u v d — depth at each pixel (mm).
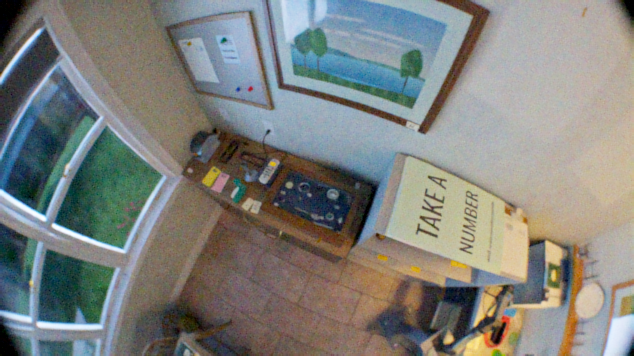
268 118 1005
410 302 1527
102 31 308
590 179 280
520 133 424
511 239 602
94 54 335
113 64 464
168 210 1190
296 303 1549
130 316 849
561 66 182
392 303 1535
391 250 974
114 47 420
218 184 1127
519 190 599
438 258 941
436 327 1283
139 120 767
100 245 670
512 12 186
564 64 170
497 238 600
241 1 441
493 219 639
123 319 768
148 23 518
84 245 538
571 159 321
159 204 1118
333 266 1709
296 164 1191
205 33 588
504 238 607
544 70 231
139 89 685
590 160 249
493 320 578
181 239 1426
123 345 695
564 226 530
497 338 704
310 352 1330
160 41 653
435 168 749
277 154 1225
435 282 1202
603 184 225
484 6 222
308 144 1070
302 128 966
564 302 430
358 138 859
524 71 279
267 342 1361
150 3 441
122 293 782
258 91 827
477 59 347
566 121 266
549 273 532
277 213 962
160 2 443
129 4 348
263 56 646
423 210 667
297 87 714
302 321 1471
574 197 391
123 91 594
